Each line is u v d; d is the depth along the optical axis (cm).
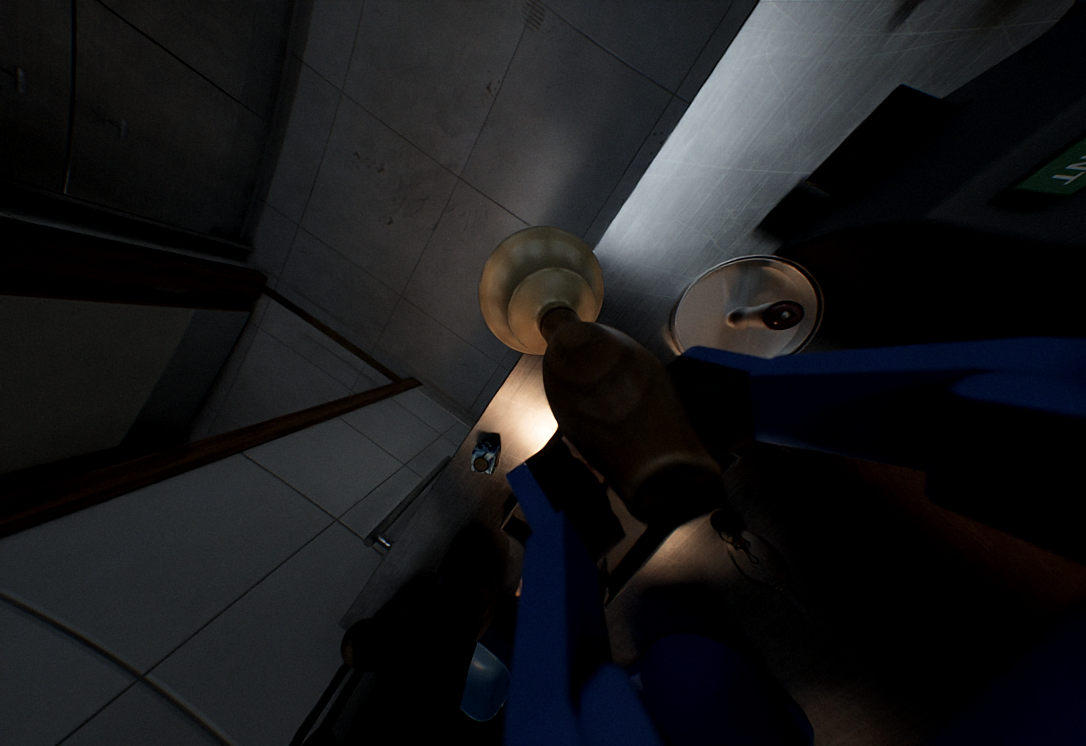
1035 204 18.5
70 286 123.4
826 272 27.1
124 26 97.2
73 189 104.4
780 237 29.4
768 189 29.0
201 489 59.4
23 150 96.7
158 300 124.5
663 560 37.2
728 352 6.1
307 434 81.0
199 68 108.5
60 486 52.2
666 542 36.7
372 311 139.8
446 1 113.1
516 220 119.6
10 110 93.1
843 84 27.3
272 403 160.2
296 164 134.7
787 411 5.4
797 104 27.9
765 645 36.4
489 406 38.5
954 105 23.1
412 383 135.4
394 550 45.5
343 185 132.1
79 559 47.4
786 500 33.2
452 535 43.0
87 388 128.4
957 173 19.8
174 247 128.0
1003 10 25.8
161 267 117.5
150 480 56.8
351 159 129.4
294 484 68.1
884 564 29.8
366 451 86.8
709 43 100.2
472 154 119.0
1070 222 18.2
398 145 124.4
